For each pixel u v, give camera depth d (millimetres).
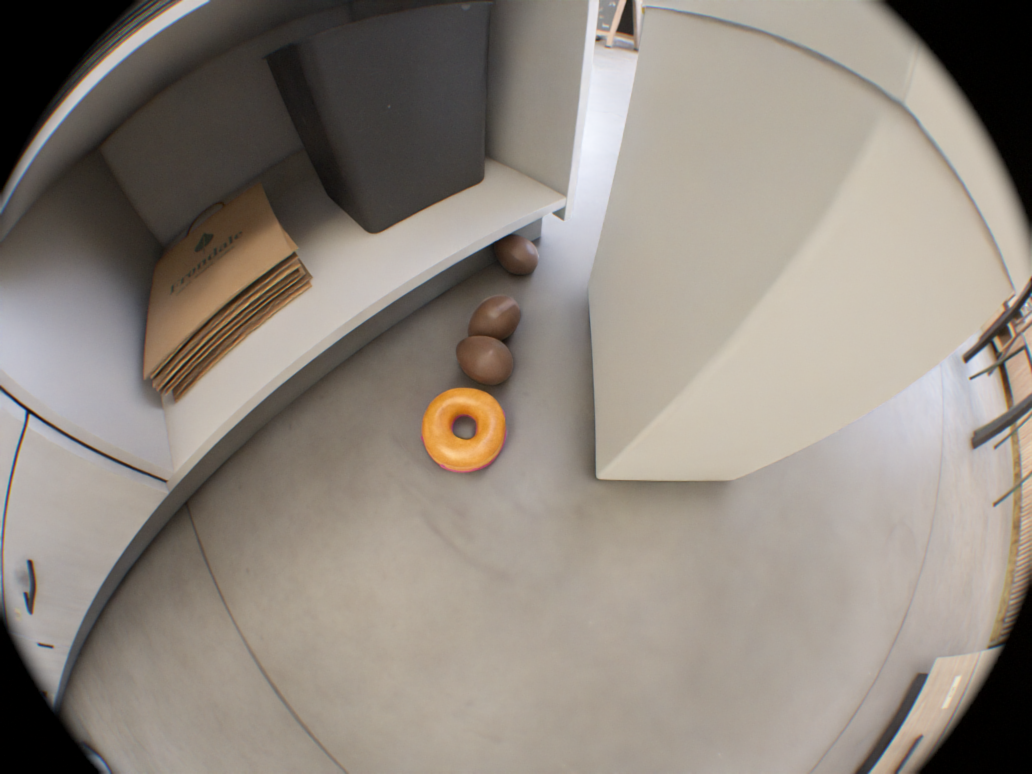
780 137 75
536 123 390
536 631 326
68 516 130
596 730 268
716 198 134
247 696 257
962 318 59
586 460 407
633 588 343
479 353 401
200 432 307
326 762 229
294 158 598
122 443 206
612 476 376
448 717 279
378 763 240
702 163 140
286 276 356
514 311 433
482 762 250
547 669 306
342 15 362
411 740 261
